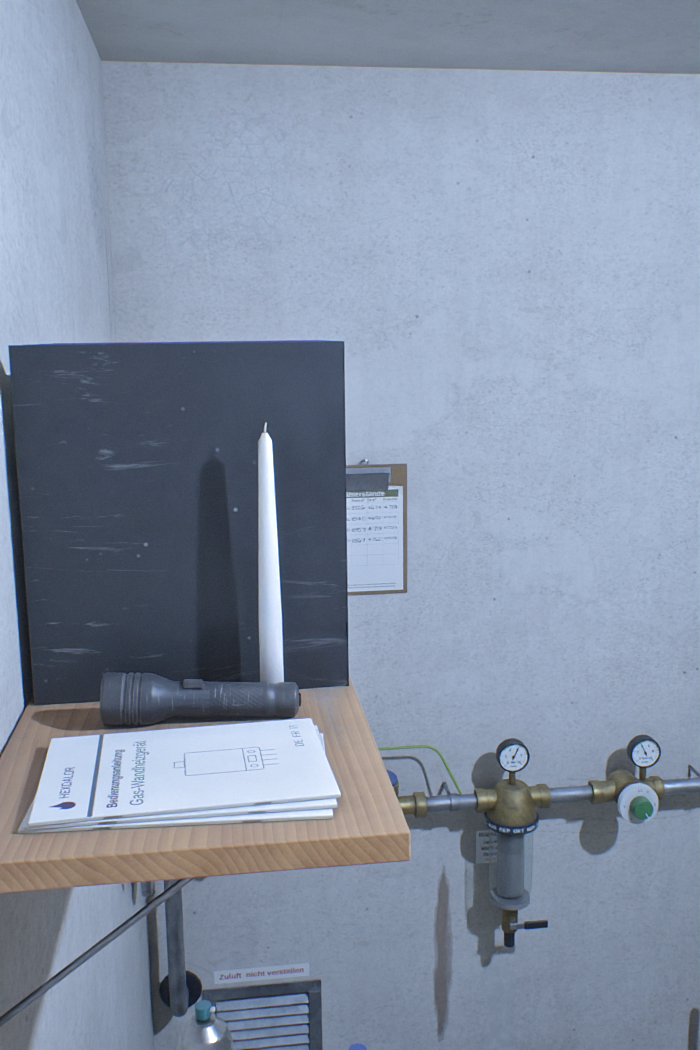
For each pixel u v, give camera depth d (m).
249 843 0.669
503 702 2.134
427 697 2.110
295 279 1.923
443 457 2.022
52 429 0.881
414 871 2.178
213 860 0.667
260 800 0.710
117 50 1.744
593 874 2.236
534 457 2.047
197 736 0.824
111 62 1.813
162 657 0.932
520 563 2.084
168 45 1.717
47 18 1.211
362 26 1.624
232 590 0.930
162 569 0.917
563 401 2.034
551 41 1.720
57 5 1.296
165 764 0.771
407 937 2.204
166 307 1.901
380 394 1.983
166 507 0.908
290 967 2.179
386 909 2.185
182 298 1.902
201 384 0.893
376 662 2.081
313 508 0.928
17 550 0.924
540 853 2.209
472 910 2.213
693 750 2.213
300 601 0.942
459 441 2.021
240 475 0.913
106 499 0.899
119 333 1.898
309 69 1.859
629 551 2.110
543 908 2.235
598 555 2.103
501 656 2.115
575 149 1.948
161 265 1.886
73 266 1.357
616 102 1.942
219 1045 1.189
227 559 0.925
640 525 2.103
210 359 0.890
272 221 1.898
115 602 0.916
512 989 2.261
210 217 1.882
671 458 2.086
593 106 1.937
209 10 1.535
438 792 2.152
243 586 0.931
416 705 2.110
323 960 2.187
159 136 1.846
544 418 2.035
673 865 2.258
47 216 1.158
